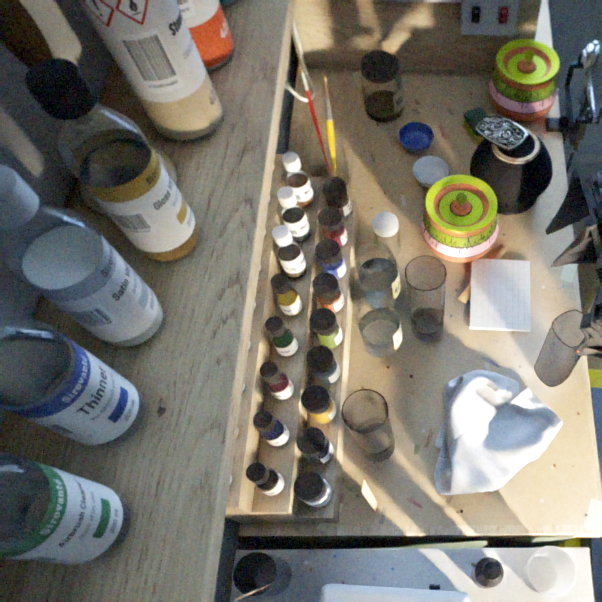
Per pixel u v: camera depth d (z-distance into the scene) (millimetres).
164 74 397
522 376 851
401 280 907
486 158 884
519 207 950
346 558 744
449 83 1074
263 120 465
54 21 417
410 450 802
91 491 304
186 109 427
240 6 515
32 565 330
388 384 839
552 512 775
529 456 784
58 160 421
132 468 354
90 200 419
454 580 738
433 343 867
